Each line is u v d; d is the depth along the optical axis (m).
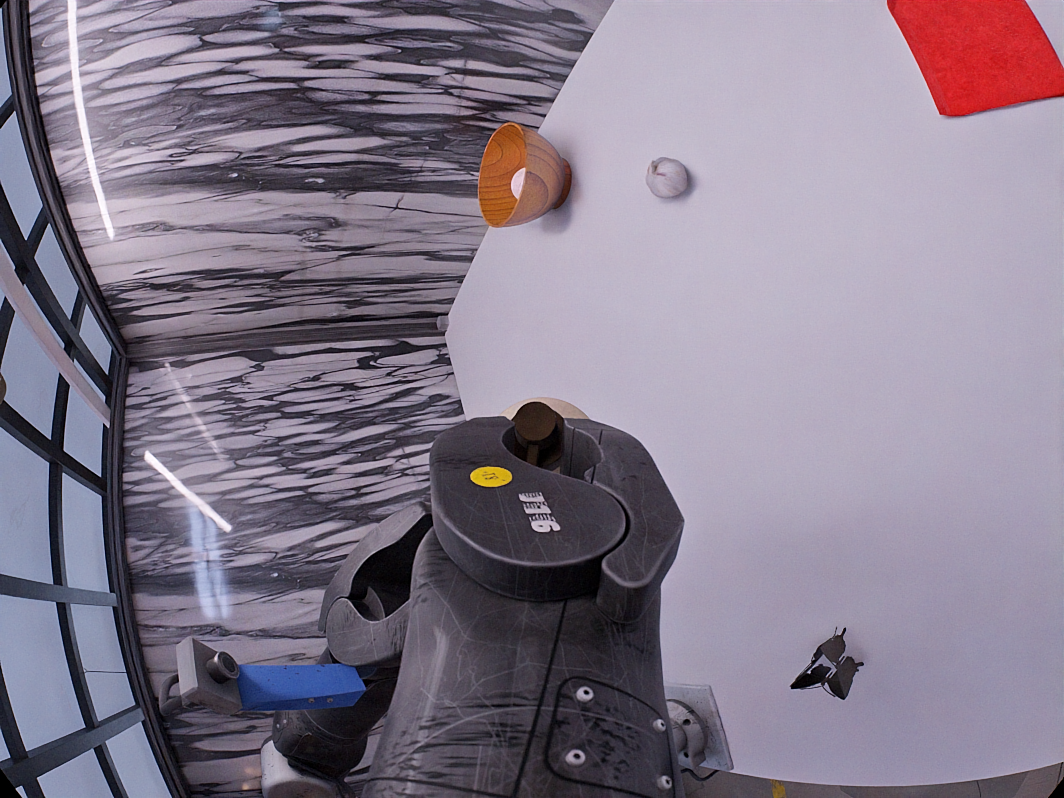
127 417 0.718
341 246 0.812
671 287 0.499
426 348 1.162
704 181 0.432
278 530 0.797
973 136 0.173
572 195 0.645
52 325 1.800
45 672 0.933
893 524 0.281
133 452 0.697
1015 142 0.141
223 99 0.430
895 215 0.258
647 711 0.066
